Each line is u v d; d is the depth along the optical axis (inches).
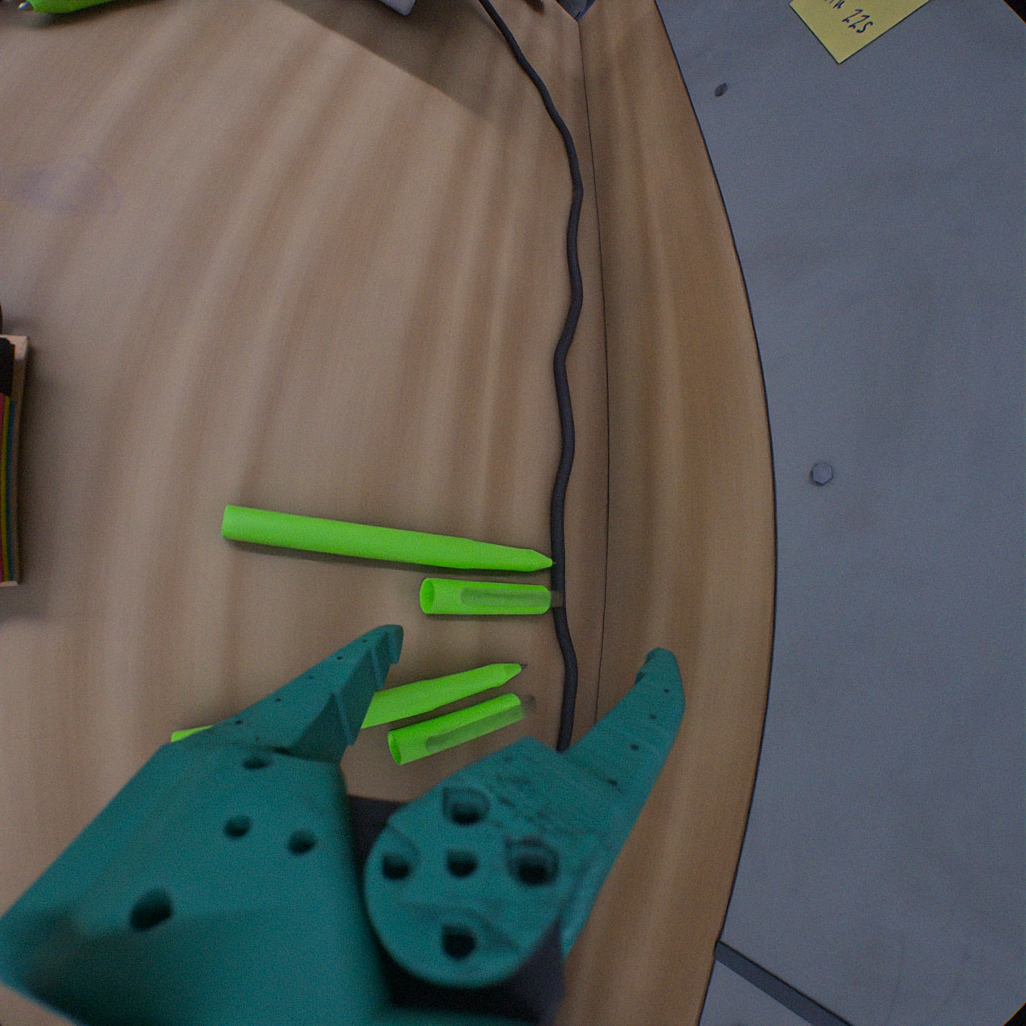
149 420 3.59
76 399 3.07
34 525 2.78
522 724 6.48
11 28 2.14
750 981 3.64
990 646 2.72
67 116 2.69
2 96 2.23
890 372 3.87
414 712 4.93
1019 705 2.39
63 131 2.69
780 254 5.16
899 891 2.78
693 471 6.54
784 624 4.86
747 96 5.40
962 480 3.15
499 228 7.03
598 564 7.89
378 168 5.46
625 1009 5.08
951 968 2.13
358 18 5.17
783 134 4.89
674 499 6.81
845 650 4.08
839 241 4.33
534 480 7.02
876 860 3.08
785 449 5.15
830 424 4.58
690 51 6.50
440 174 6.24
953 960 2.15
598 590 7.85
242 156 4.10
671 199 7.15
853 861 3.28
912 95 3.18
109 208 3.13
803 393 4.93
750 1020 3.45
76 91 2.70
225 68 3.80
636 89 8.12
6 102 2.27
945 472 3.31
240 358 4.26
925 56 2.94
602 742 2.44
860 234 4.06
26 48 2.28
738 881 4.37
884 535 3.88
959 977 2.05
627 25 8.52
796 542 4.89
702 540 6.25
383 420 5.43
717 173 6.11
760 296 5.51
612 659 7.46
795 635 4.70
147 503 3.56
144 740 3.23
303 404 4.75
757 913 3.98
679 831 5.45
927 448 3.49
